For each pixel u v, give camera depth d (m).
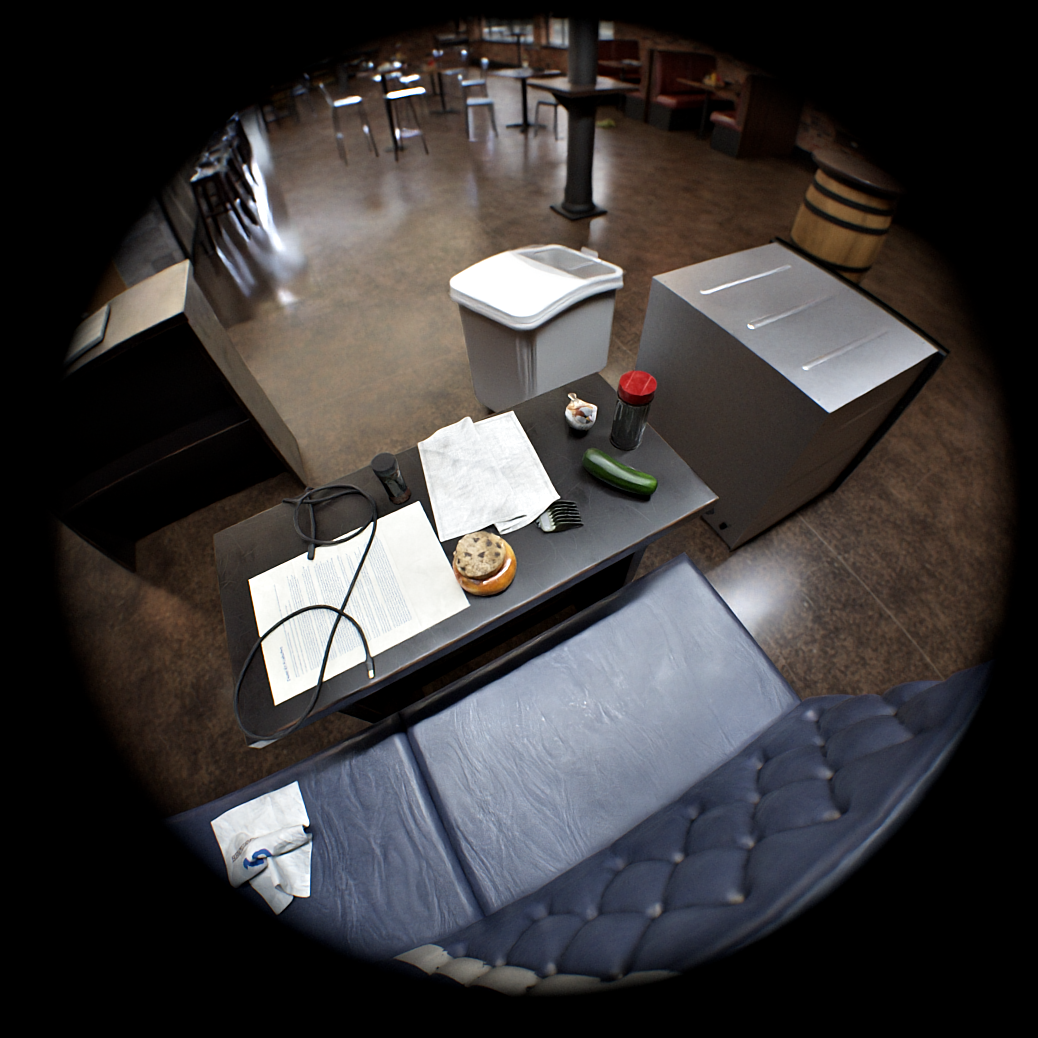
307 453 2.270
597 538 0.754
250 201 4.647
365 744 0.844
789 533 1.910
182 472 2.062
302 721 0.596
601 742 0.838
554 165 4.629
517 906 0.638
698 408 1.640
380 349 2.747
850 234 2.496
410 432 2.326
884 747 0.486
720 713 0.859
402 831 0.757
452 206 4.020
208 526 2.030
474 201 4.068
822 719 0.694
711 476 1.744
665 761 0.812
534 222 3.729
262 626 0.680
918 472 2.078
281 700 0.614
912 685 0.565
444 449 0.874
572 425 0.867
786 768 0.598
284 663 0.646
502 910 0.646
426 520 0.785
